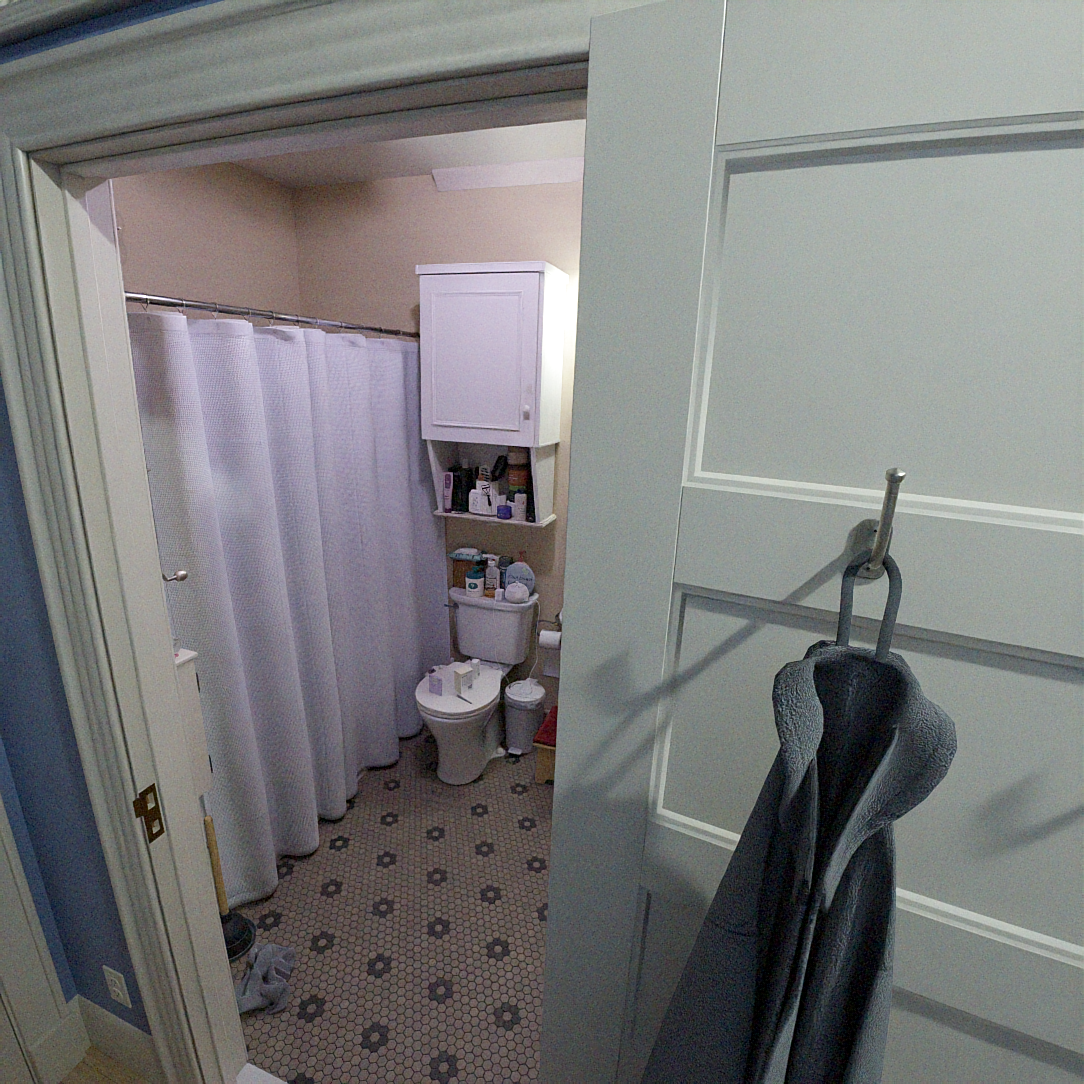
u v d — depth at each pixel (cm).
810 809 40.8
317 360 202.9
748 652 55.1
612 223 50.8
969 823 49.4
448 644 319.3
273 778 208.9
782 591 51.5
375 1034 161.0
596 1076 76.9
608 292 52.4
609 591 59.3
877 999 43.7
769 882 47.3
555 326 246.3
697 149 46.4
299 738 207.4
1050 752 45.5
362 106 66.7
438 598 310.5
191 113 70.8
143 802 114.7
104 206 93.9
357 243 279.7
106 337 97.5
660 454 53.7
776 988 46.0
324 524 218.1
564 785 67.6
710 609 55.9
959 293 41.7
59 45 76.3
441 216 263.1
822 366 46.9
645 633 58.5
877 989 43.7
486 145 224.2
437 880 214.3
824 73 41.4
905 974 54.1
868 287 44.2
